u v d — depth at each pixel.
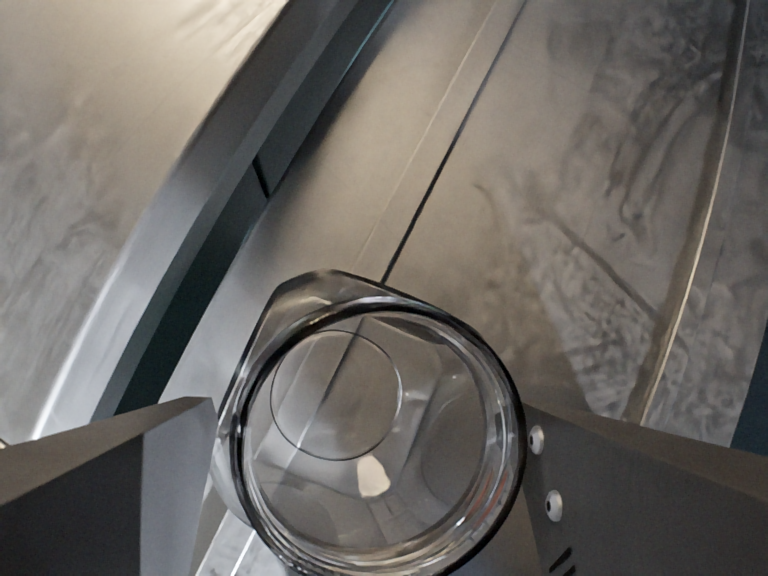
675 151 0.241
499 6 0.238
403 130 0.224
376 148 0.221
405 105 0.226
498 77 0.234
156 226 0.160
